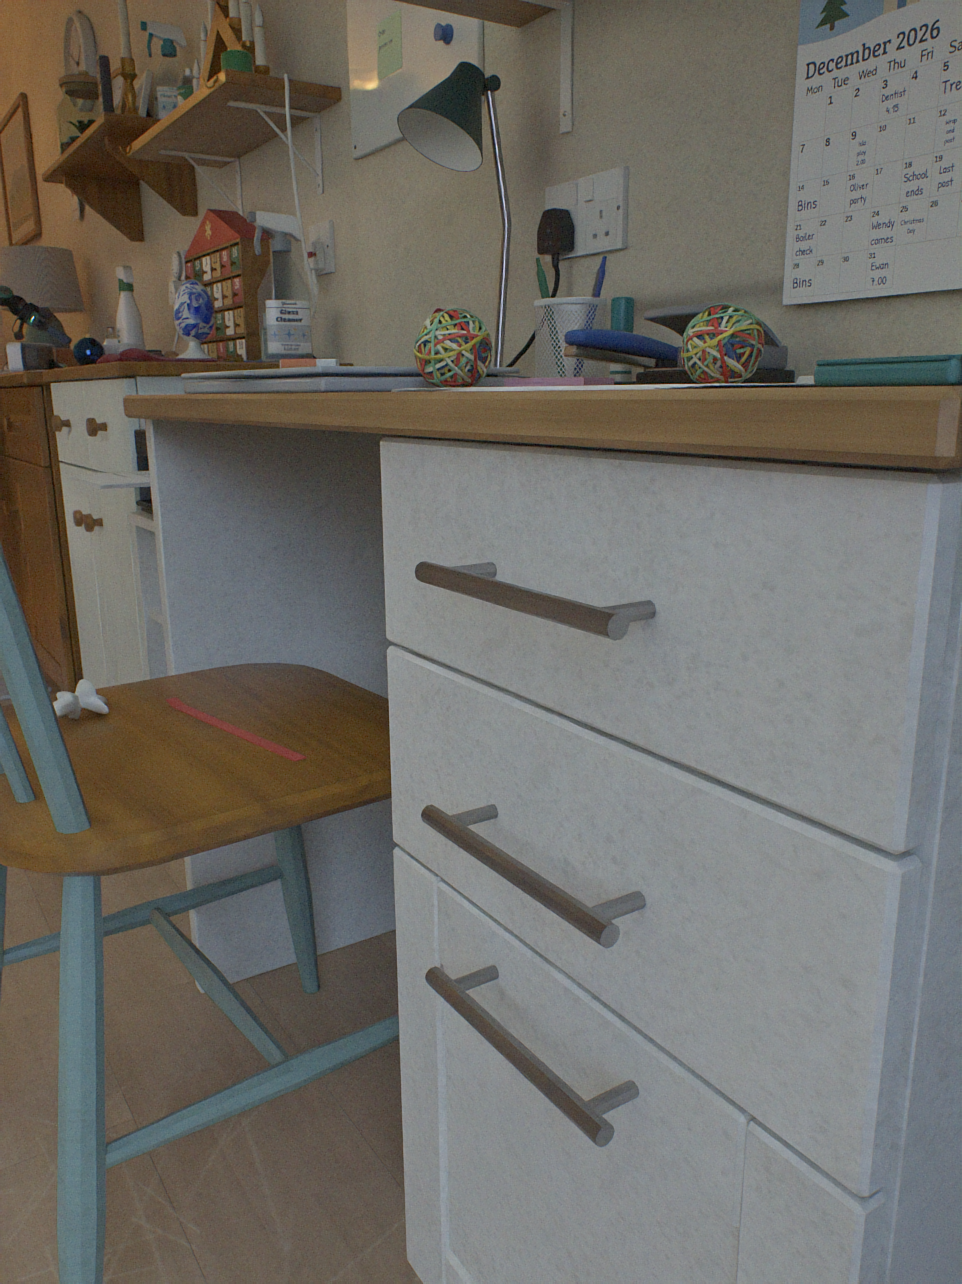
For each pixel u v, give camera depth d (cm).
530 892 49.5
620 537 46.1
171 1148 102.2
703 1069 46.5
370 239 164.2
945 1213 43.2
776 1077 42.6
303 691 103.3
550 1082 51.1
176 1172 99.1
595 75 114.5
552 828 54.2
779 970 41.5
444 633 61.1
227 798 76.2
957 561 34.4
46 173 258.4
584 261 120.6
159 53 237.6
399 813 70.1
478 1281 71.2
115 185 261.8
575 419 45.3
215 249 196.1
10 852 69.1
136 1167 99.8
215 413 86.1
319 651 127.6
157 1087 111.3
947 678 35.4
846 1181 40.1
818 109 89.3
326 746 87.2
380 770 81.5
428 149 121.2
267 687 104.8
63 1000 72.7
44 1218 93.7
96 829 71.0
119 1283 86.8
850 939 38.2
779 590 38.7
